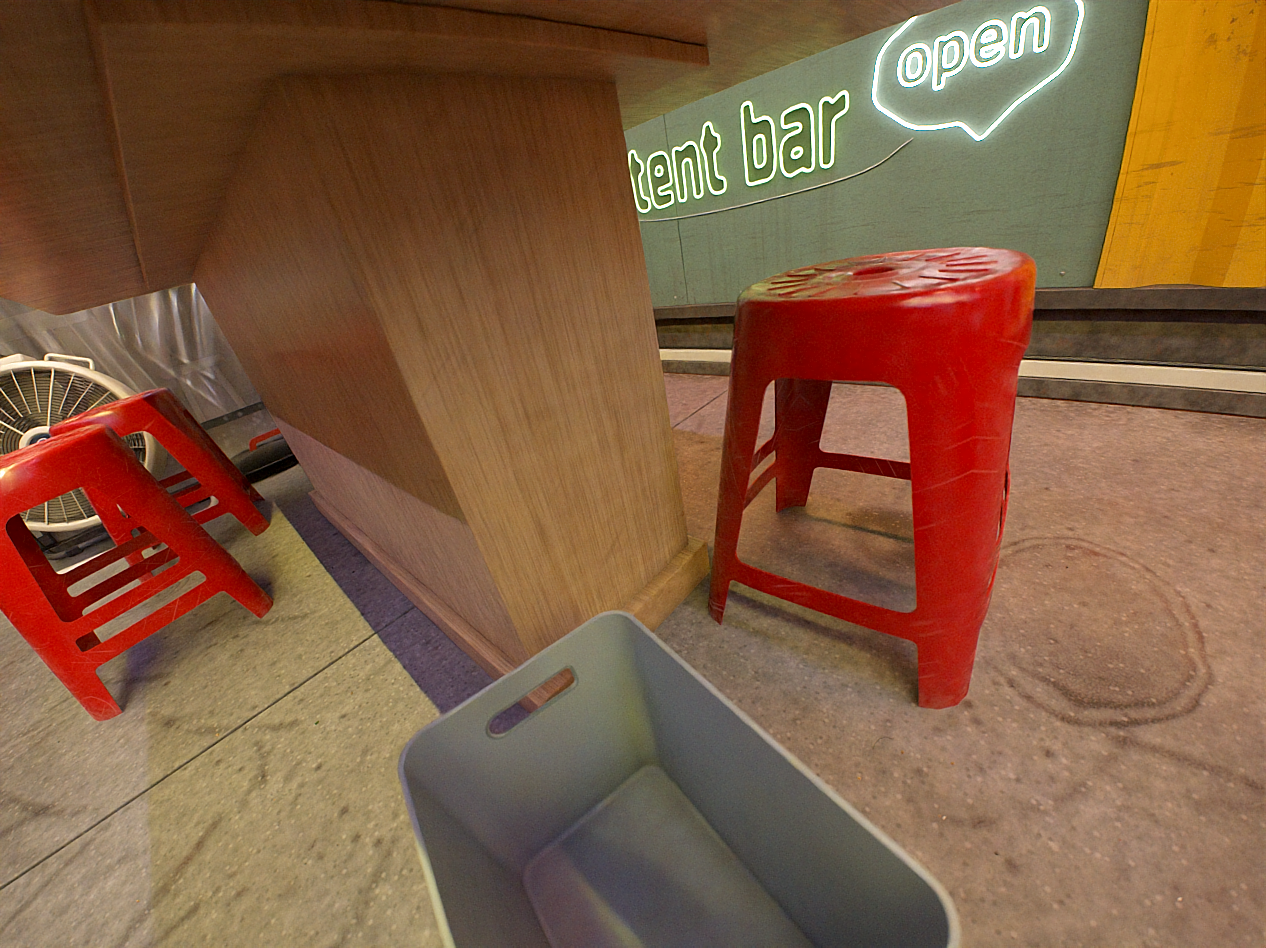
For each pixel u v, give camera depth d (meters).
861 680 0.552
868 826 0.229
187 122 0.291
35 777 0.663
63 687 0.859
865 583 0.685
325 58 0.264
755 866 0.390
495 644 0.639
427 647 0.767
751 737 0.297
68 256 0.587
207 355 2.802
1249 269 0.712
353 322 0.386
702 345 1.695
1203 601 0.516
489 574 0.479
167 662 0.869
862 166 1.082
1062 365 0.987
